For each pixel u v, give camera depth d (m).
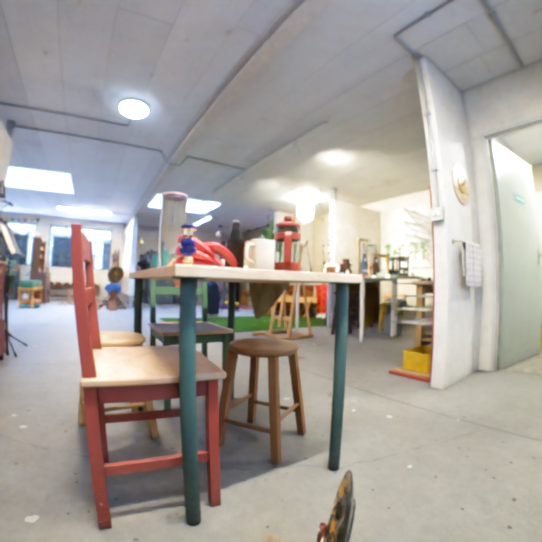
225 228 9.905
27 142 3.321
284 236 1.068
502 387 1.699
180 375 0.712
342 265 5.312
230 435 1.253
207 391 0.794
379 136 3.452
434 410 1.472
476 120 2.275
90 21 1.646
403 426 1.316
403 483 0.866
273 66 2.303
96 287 8.224
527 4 1.328
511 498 0.691
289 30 1.720
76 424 1.161
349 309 4.377
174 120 3.174
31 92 2.324
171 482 0.864
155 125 3.258
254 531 0.670
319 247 7.753
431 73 2.023
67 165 4.244
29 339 2.676
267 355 1.115
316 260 7.819
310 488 0.875
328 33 1.895
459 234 2.005
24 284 5.211
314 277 0.916
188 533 0.641
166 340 1.429
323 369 2.434
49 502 0.650
